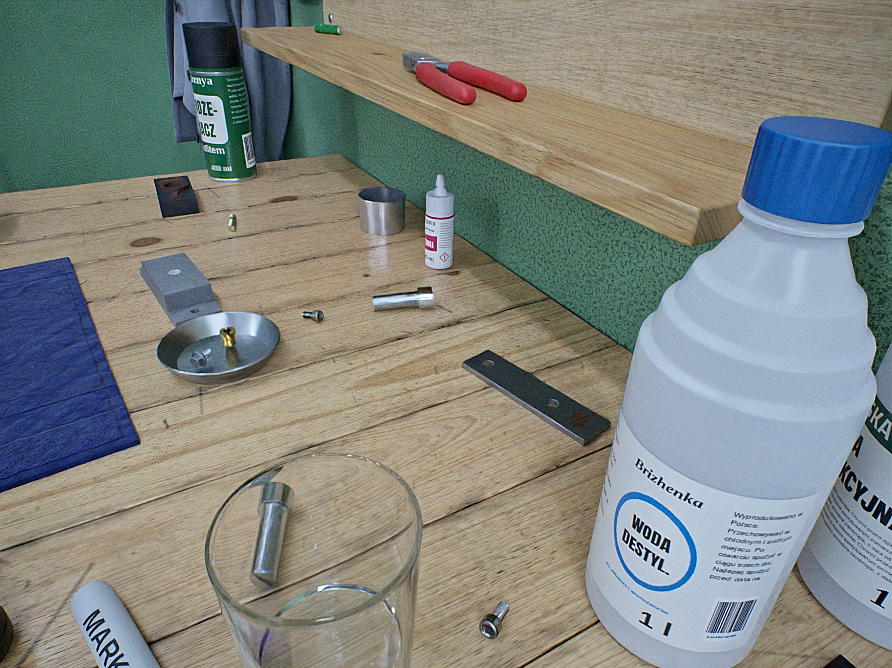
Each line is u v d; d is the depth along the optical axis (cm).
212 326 50.7
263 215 74.8
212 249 65.9
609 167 30.5
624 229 48.5
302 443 40.1
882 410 26.2
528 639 28.9
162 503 35.4
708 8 35.8
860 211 18.4
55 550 32.5
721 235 27.2
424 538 33.8
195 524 34.2
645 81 41.0
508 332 52.9
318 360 48.5
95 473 37.3
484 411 43.5
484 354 48.8
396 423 42.1
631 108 42.6
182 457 38.7
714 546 23.0
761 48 33.7
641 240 47.2
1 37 144.0
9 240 66.5
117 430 40.1
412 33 66.4
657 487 23.4
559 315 55.7
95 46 153.8
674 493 22.8
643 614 26.4
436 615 29.9
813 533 30.9
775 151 18.5
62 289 56.4
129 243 66.6
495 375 46.4
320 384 45.7
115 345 49.5
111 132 164.2
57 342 48.8
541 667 27.8
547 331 53.2
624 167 30.6
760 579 23.8
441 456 39.4
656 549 24.5
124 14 153.7
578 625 29.6
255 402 43.7
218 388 45.1
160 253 64.6
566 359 49.5
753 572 23.4
